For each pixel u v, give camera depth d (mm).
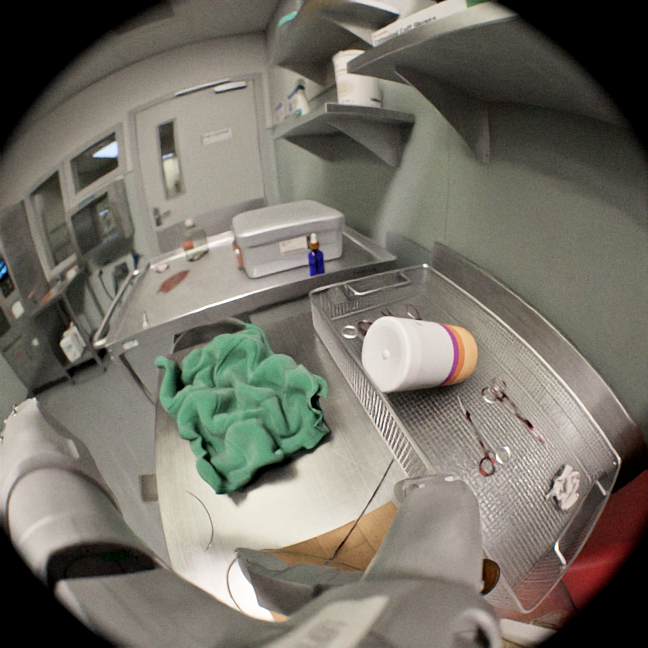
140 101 807
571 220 194
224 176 1661
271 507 228
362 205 812
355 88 350
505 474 216
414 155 474
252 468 233
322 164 979
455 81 170
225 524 206
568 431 210
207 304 567
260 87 1192
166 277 740
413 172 510
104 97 548
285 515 221
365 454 275
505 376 333
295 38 300
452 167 390
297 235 599
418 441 279
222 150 1500
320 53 428
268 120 1459
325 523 212
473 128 255
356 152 697
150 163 1277
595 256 172
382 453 274
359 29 219
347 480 252
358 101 377
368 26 211
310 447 280
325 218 594
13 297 737
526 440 242
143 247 1712
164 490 229
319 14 168
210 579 144
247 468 234
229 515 216
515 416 276
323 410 328
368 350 292
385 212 702
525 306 316
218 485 211
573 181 155
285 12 396
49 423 61
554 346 269
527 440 238
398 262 703
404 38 95
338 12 164
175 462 264
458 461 245
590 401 195
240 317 1167
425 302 496
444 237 513
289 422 295
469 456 250
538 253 288
